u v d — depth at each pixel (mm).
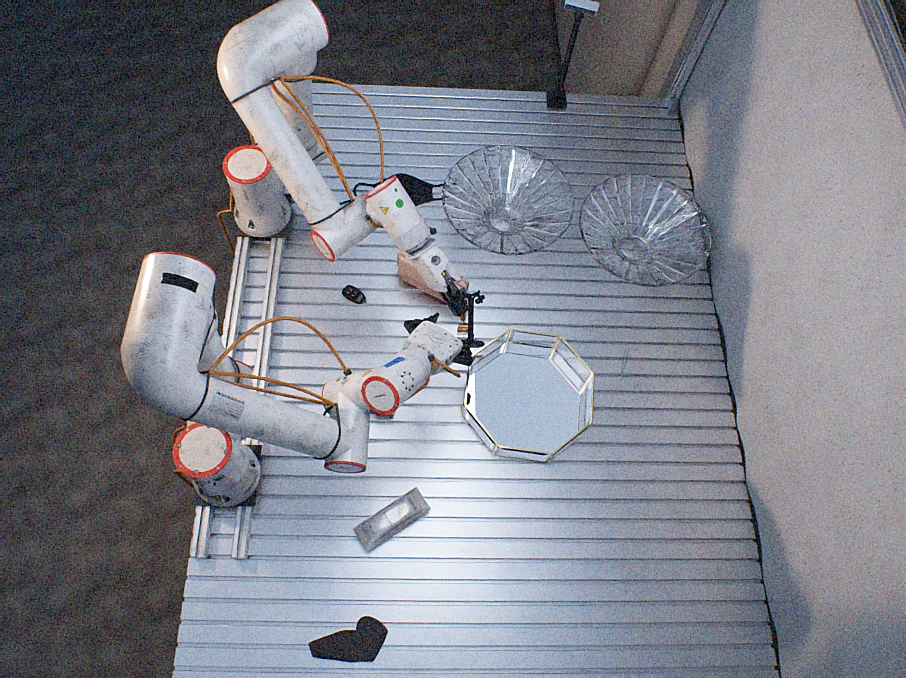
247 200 1718
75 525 2401
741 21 1743
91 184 3020
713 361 1803
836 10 1339
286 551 1534
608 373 1762
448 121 2102
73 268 2836
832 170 1341
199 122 3197
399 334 1777
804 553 1403
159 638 2261
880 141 1204
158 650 2246
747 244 1686
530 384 1731
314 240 1492
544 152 2058
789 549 1465
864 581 1209
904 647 1108
